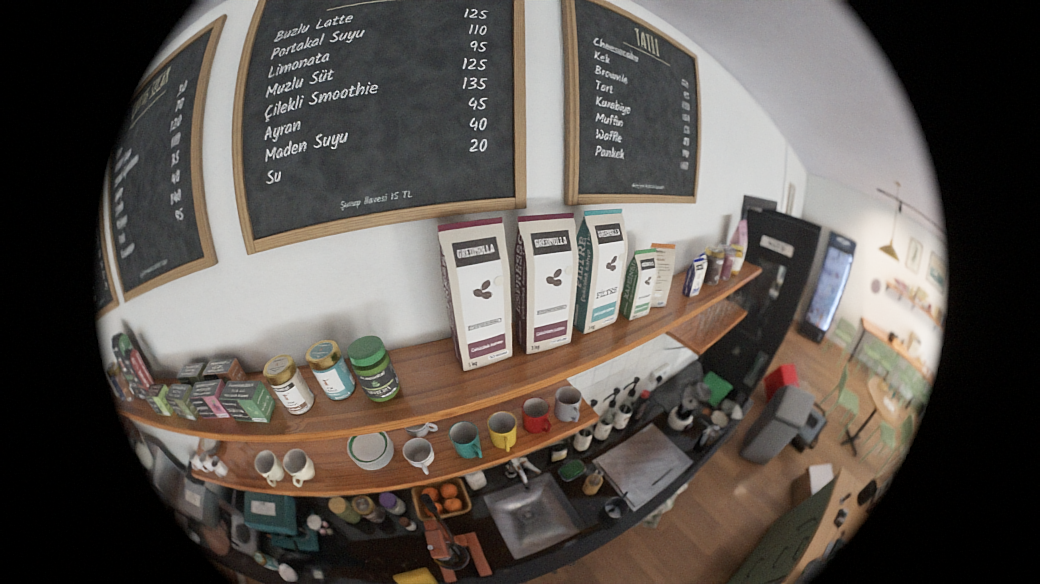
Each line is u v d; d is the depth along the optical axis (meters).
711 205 1.032
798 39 0.234
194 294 0.302
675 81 0.667
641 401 1.193
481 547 0.648
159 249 0.187
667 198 0.826
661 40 0.579
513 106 0.514
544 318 0.589
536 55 0.495
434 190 0.522
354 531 0.588
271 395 0.398
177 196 0.201
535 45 0.482
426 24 0.357
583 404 0.803
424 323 0.643
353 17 0.279
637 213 0.820
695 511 1.125
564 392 0.780
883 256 1.182
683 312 0.769
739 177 1.105
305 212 0.413
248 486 0.286
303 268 0.460
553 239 0.542
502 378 0.550
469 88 0.463
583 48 0.512
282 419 0.350
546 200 0.662
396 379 0.484
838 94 0.317
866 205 1.425
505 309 0.549
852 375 1.481
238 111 0.238
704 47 0.656
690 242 1.039
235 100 0.220
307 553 0.360
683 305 0.811
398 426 0.428
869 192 1.205
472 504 0.848
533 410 0.757
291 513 0.436
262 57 0.214
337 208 0.444
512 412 0.782
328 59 0.305
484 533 0.714
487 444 0.665
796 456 1.101
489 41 0.428
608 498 0.849
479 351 0.557
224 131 0.246
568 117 0.577
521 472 0.812
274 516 0.360
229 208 0.320
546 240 0.537
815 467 0.718
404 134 0.450
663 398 1.381
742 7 0.278
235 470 0.304
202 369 0.304
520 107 0.515
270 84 0.261
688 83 0.694
